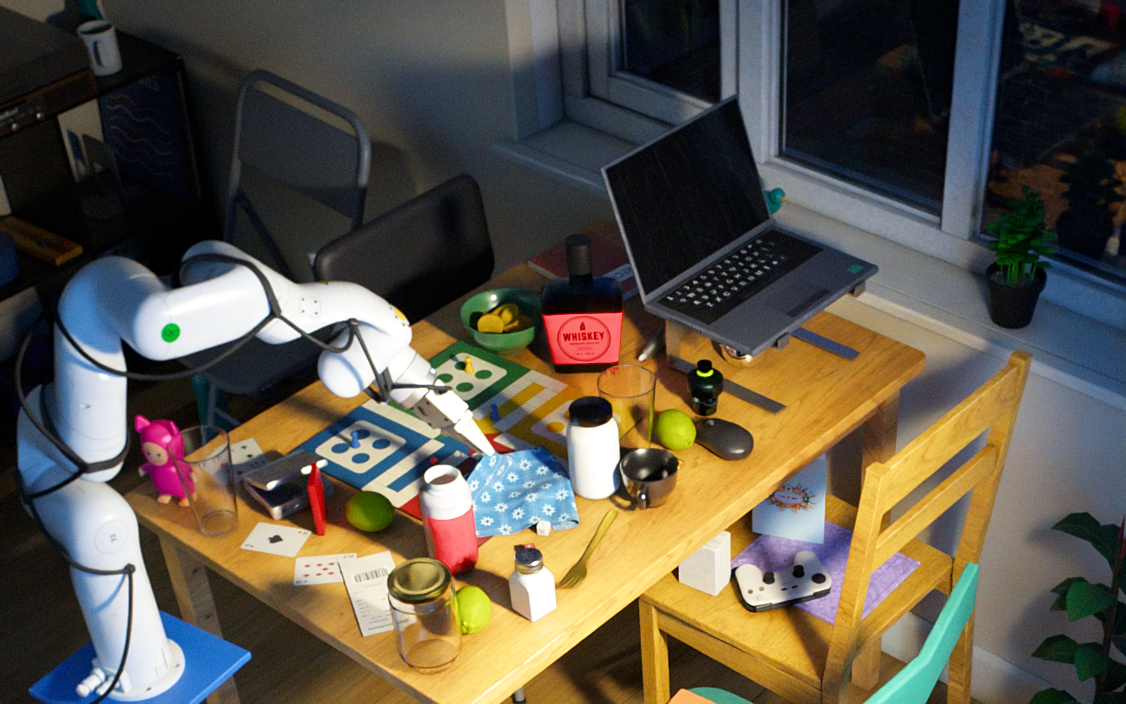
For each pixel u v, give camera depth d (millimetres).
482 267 3292
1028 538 3057
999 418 2692
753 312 2714
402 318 2338
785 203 3158
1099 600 2584
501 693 2341
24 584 3653
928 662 2158
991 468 2746
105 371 2080
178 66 3911
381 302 2312
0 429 3971
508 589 2462
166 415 4094
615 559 2507
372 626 2406
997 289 2789
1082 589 2603
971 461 2697
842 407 2775
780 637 2823
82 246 3952
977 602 3233
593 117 3367
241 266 2083
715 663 3449
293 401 2808
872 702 2103
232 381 3400
